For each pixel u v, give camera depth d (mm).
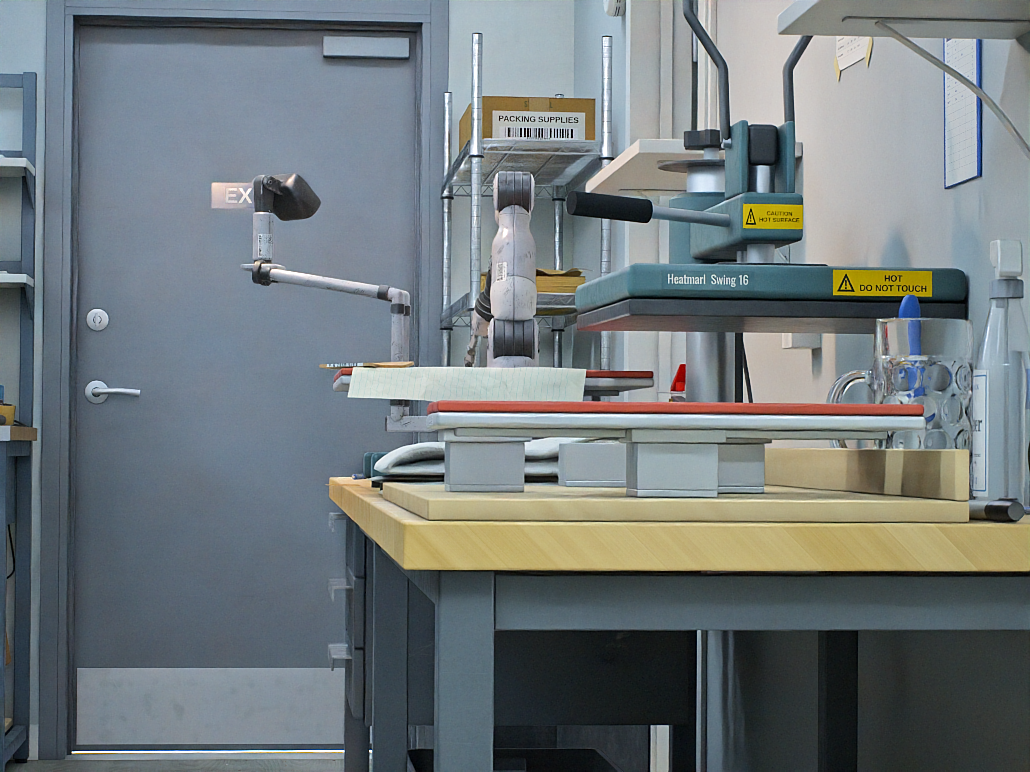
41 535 6960
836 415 2115
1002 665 2897
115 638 7071
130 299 7095
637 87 5913
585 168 6591
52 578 6960
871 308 3032
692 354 3507
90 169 7092
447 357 7016
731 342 3510
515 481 2317
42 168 6993
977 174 3004
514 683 4189
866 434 2166
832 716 3384
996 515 2108
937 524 2057
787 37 4150
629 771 5086
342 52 7123
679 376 4753
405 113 7176
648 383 3315
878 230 3511
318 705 7117
